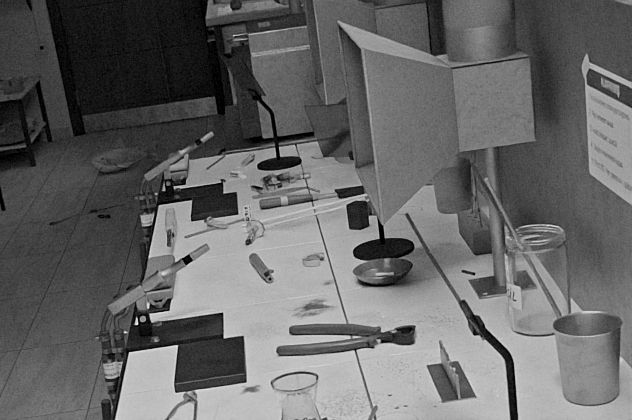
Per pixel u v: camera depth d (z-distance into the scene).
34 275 5.000
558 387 1.467
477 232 1.983
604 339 1.370
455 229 2.154
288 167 2.797
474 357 1.591
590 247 1.596
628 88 1.328
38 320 4.431
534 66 1.757
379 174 1.587
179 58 7.876
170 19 7.784
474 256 1.993
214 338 1.785
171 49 7.852
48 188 6.574
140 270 4.860
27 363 4.016
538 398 1.446
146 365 1.725
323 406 1.508
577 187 1.617
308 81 3.062
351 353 1.663
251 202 2.541
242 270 2.095
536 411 1.413
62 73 7.849
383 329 1.733
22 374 3.924
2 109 7.920
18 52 7.797
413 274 1.948
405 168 1.621
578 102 1.548
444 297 1.826
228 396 1.579
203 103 7.989
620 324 1.390
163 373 1.687
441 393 1.492
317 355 1.673
